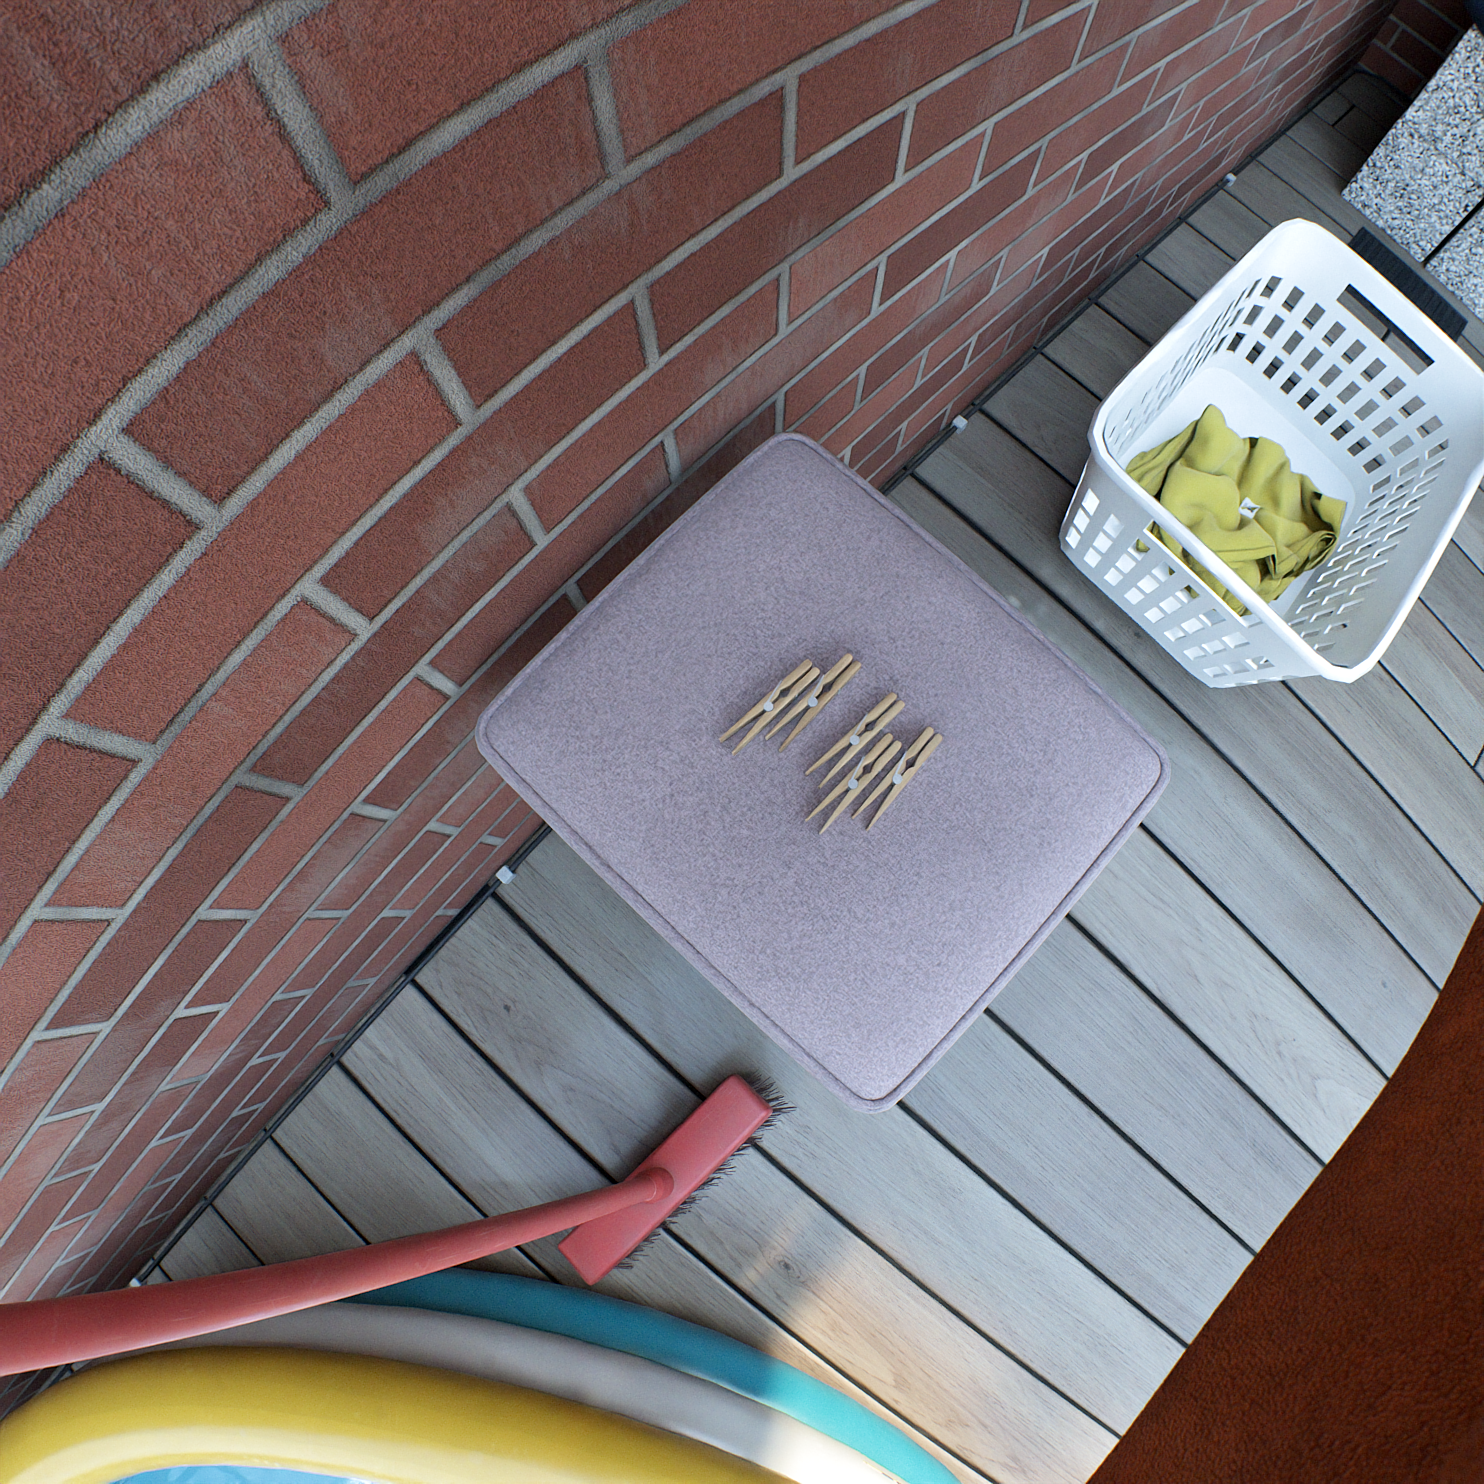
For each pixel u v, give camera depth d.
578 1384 0.640
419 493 0.353
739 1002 0.478
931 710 0.495
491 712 0.503
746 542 0.508
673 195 0.323
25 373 0.164
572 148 0.260
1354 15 0.892
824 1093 0.883
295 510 0.296
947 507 0.997
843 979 0.467
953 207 0.533
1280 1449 0.136
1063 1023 0.897
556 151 0.256
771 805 0.484
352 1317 0.665
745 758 0.490
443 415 0.327
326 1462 0.518
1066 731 0.497
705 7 0.242
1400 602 0.714
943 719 0.495
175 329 0.196
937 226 0.541
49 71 0.114
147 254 0.170
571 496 0.464
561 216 0.286
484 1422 0.545
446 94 0.204
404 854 0.656
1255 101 0.888
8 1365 0.162
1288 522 0.927
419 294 0.264
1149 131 0.693
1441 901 0.921
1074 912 0.918
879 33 0.319
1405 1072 0.201
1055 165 0.600
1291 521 0.929
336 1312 0.670
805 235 0.428
